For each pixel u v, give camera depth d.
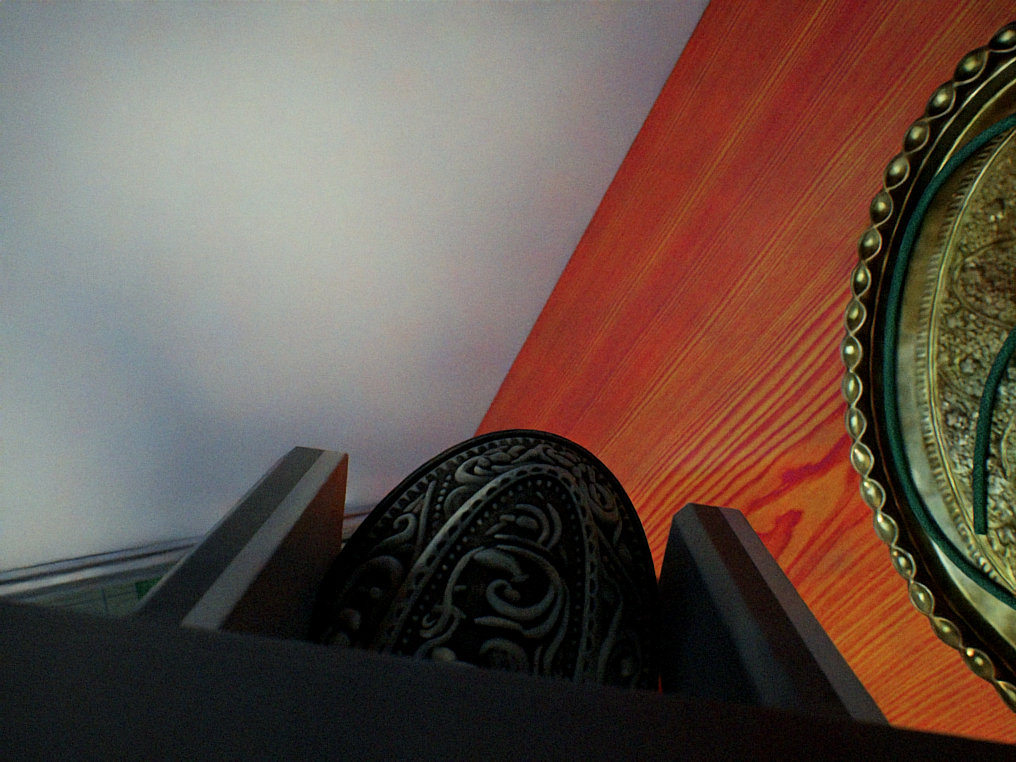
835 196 0.437
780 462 0.477
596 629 0.097
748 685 0.072
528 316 0.654
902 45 0.403
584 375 0.618
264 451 0.623
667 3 0.484
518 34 0.451
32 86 0.354
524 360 0.681
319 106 0.427
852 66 0.425
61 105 0.365
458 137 0.485
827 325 0.446
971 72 0.363
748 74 0.479
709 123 0.505
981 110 0.373
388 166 0.477
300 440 0.634
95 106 0.373
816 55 0.442
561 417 0.645
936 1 0.388
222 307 0.497
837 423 0.445
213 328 0.506
